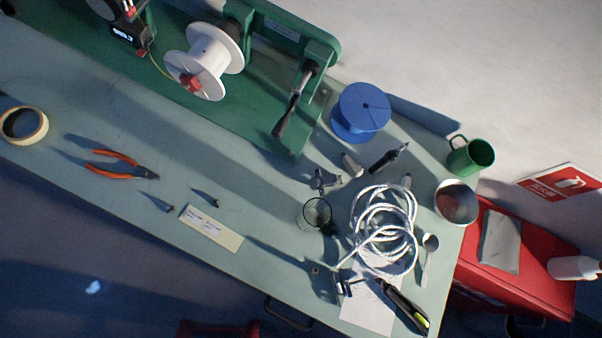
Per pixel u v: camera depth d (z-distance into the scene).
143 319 1.374
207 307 1.432
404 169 0.921
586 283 1.375
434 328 0.793
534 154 0.887
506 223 1.115
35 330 1.294
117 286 1.395
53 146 0.766
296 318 1.485
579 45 0.607
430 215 0.889
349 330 0.756
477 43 0.691
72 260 1.395
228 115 0.861
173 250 1.481
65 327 1.315
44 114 0.786
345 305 0.772
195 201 0.786
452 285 1.286
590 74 0.643
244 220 0.793
